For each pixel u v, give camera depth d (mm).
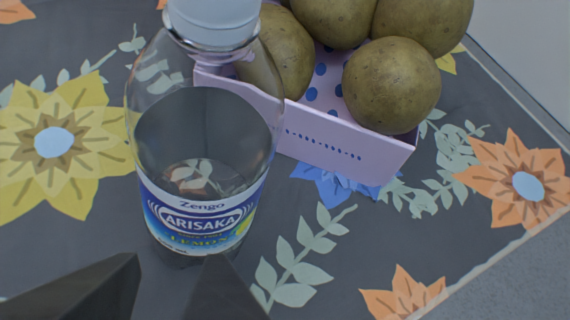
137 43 407
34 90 356
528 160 421
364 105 295
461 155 408
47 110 348
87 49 391
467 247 354
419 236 351
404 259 337
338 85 425
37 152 327
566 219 391
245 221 247
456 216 368
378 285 321
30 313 77
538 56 455
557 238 377
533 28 449
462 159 405
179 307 286
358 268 325
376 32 341
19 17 396
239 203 215
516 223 377
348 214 349
